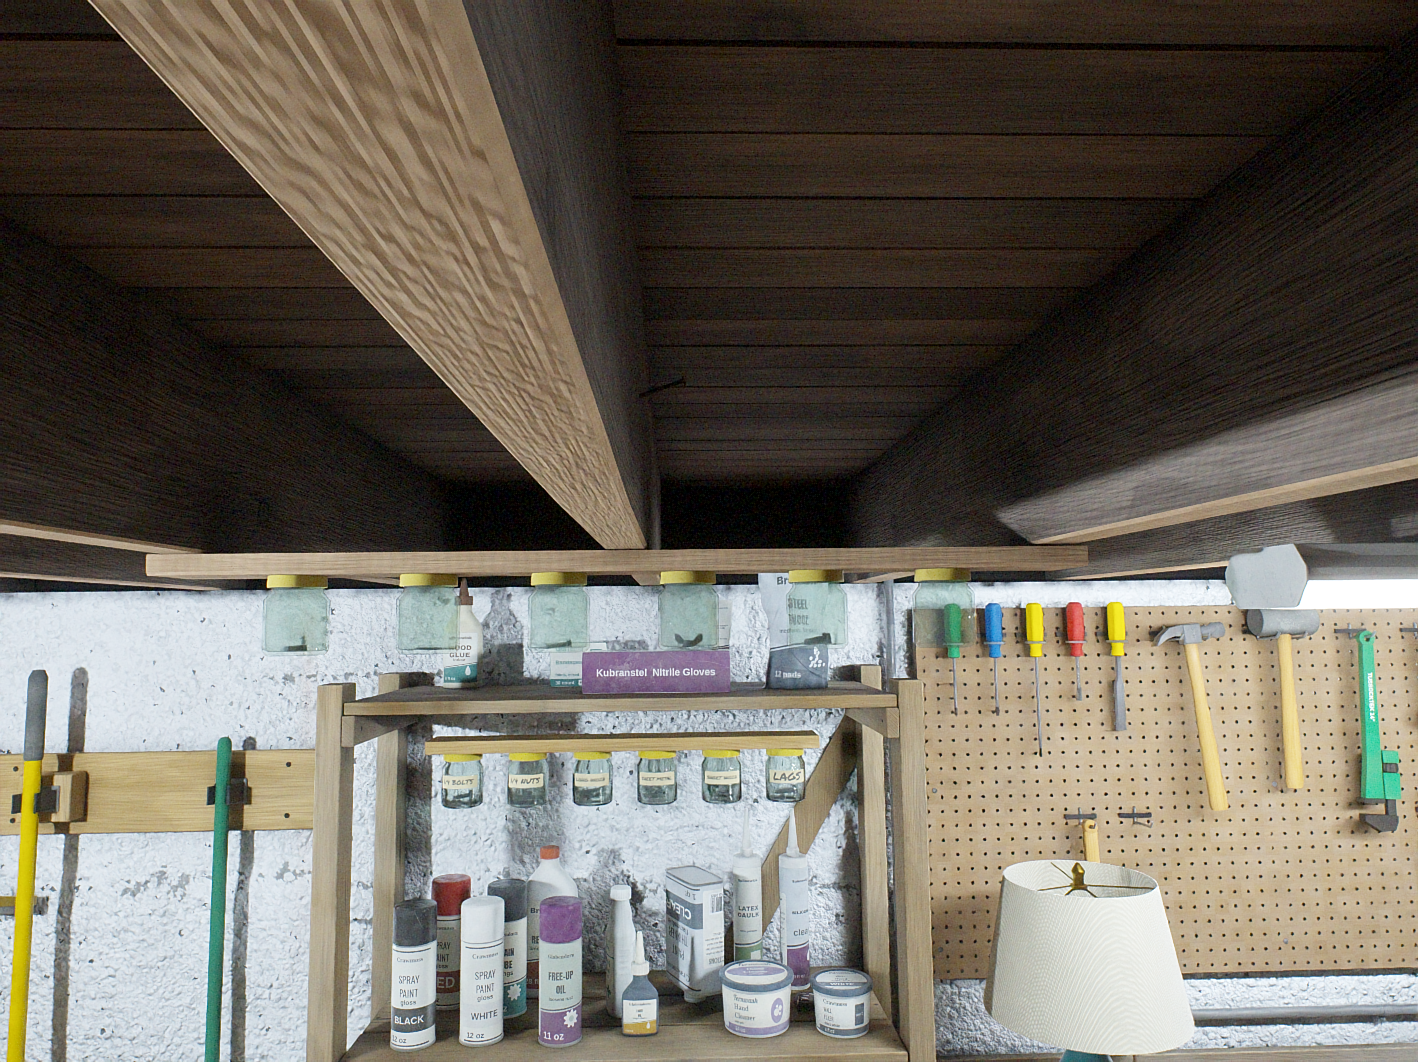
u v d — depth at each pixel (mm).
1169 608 1817
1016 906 1454
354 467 1305
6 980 1703
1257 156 559
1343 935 1764
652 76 472
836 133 533
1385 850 1782
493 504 1932
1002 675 1793
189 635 1784
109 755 1732
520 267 184
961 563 907
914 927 1414
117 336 750
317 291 773
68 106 493
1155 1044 1337
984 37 444
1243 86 487
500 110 135
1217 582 1856
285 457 1073
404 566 889
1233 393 584
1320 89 491
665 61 460
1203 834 1809
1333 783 1792
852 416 1277
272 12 107
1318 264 507
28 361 646
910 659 1822
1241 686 1806
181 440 846
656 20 429
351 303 802
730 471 1733
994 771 1774
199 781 1733
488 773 1778
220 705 1773
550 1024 1430
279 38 112
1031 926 1422
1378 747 1749
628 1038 1453
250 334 886
